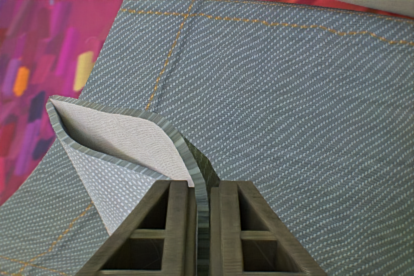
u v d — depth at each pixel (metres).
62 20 0.351
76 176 0.316
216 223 0.132
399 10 0.298
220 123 0.310
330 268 0.280
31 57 0.351
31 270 0.281
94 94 0.330
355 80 0.296
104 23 0.344
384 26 0.298
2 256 0.289
